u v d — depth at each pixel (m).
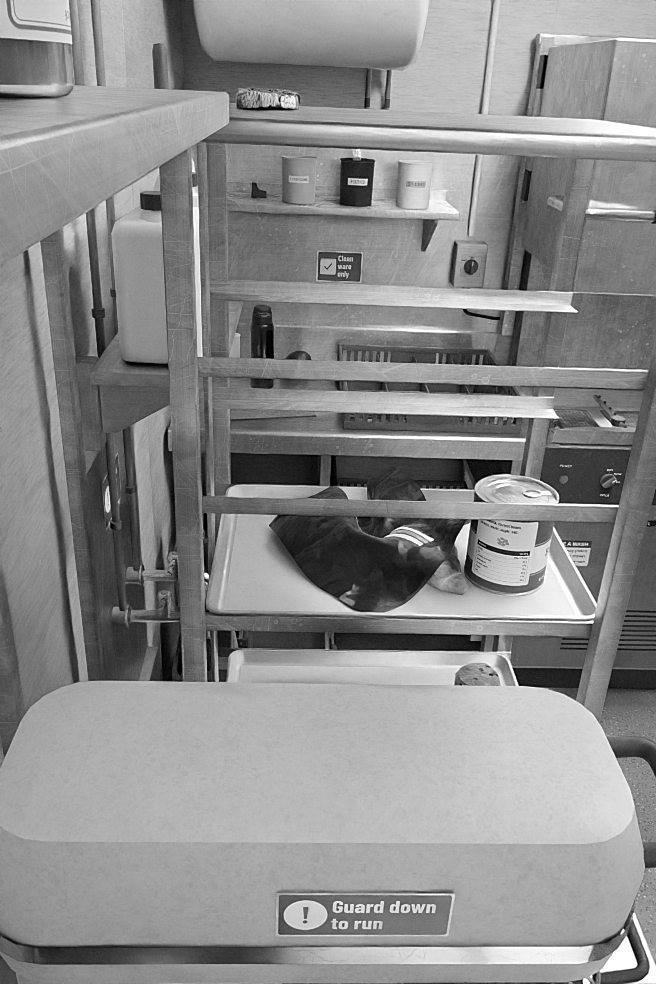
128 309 1.262
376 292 1.119
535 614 0.995
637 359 2.811
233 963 0.538
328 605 0.993
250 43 2.159
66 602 1.325
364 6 2.074
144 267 1.234
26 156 0.165
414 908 0.520
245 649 1.370
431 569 0.996
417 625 0.951
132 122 0.267
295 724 0.591
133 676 1.896
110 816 0.516
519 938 0.539
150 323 1.271
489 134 0.699
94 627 1.350
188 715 0.595
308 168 2.397
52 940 0.526
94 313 1.382
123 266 1.234
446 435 2.291
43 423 1.181
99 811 0.518
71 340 1.150
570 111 2.177
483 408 1.194
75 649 1.388
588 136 0.702
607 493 2.383
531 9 2.438
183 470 0.828
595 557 2.478
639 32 2.473
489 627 0.955
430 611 0.991
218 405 1.160
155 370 1.284
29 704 1.148
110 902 0.511
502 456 2.308
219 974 0.548
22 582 1.105
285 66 2.485
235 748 0.568
